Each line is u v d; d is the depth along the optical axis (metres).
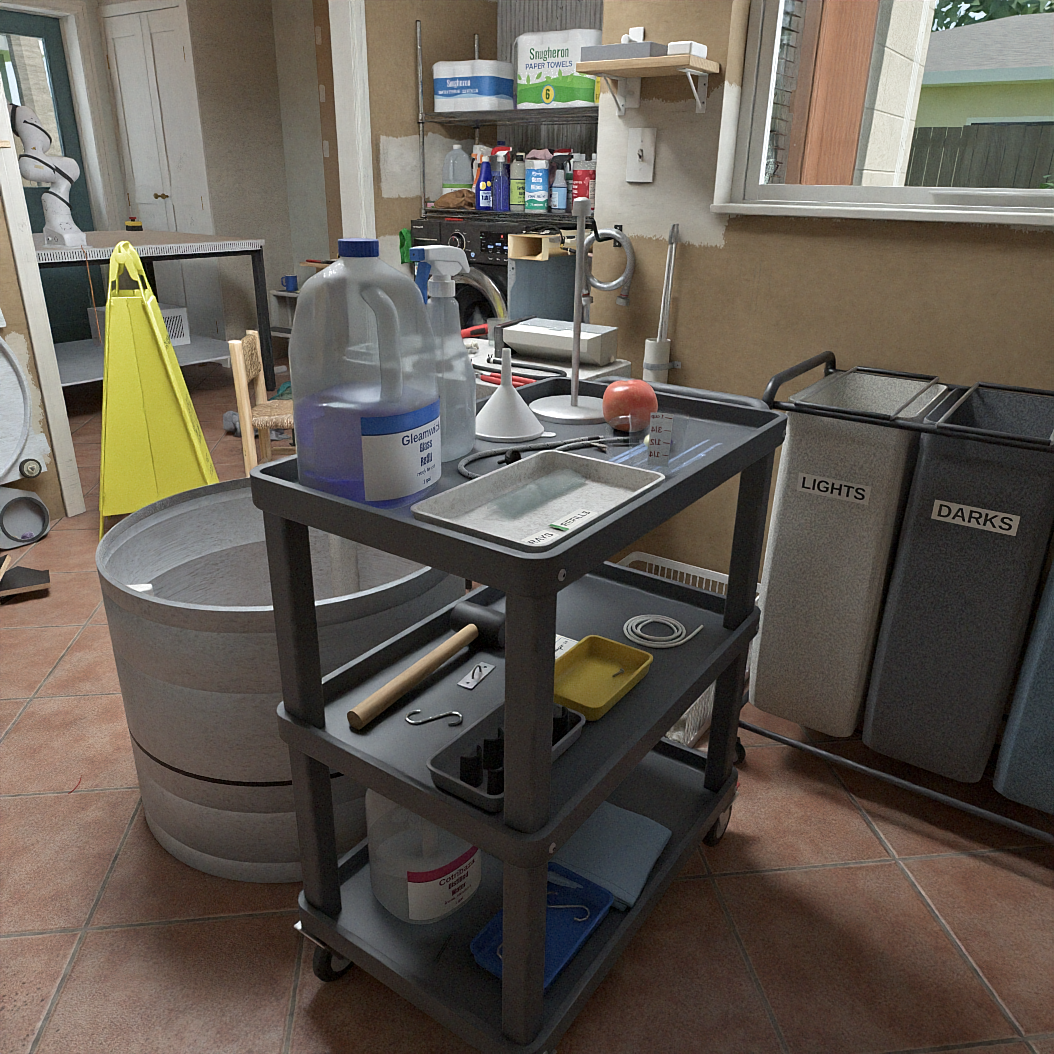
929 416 1.457
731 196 1.969
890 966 1.362
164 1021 1.252
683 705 1.182
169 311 4.848
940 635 1.516
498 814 0.986
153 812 1.553
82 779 1.748
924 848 1.607
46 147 3.828
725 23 1.775
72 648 2.228
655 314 2.066
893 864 1.567
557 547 0.801
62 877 1.504
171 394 2.776
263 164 5.369
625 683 1.194
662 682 1.253
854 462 1.515
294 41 5.147
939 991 1.321
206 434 4.085
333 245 5.335
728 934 1.415
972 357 1.699
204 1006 1.276
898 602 1.541
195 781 1.434
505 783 0.909
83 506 3.116
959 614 1.486
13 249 2.721
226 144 5.128
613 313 2.131
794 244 1.830
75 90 5.310
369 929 1.235
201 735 1.388
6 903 1.449
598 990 1.313
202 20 4.828
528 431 1.241
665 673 1.276
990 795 1.751
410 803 0.996
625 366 2.056
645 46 1.743
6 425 2.740
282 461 1.028
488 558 0.803
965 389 1.662
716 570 2.185
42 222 5.375
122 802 1.686
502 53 4.378
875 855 1.588
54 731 1.896
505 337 2.070
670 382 2.098
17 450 2.753
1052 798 1.494
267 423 3.165
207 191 5.104
